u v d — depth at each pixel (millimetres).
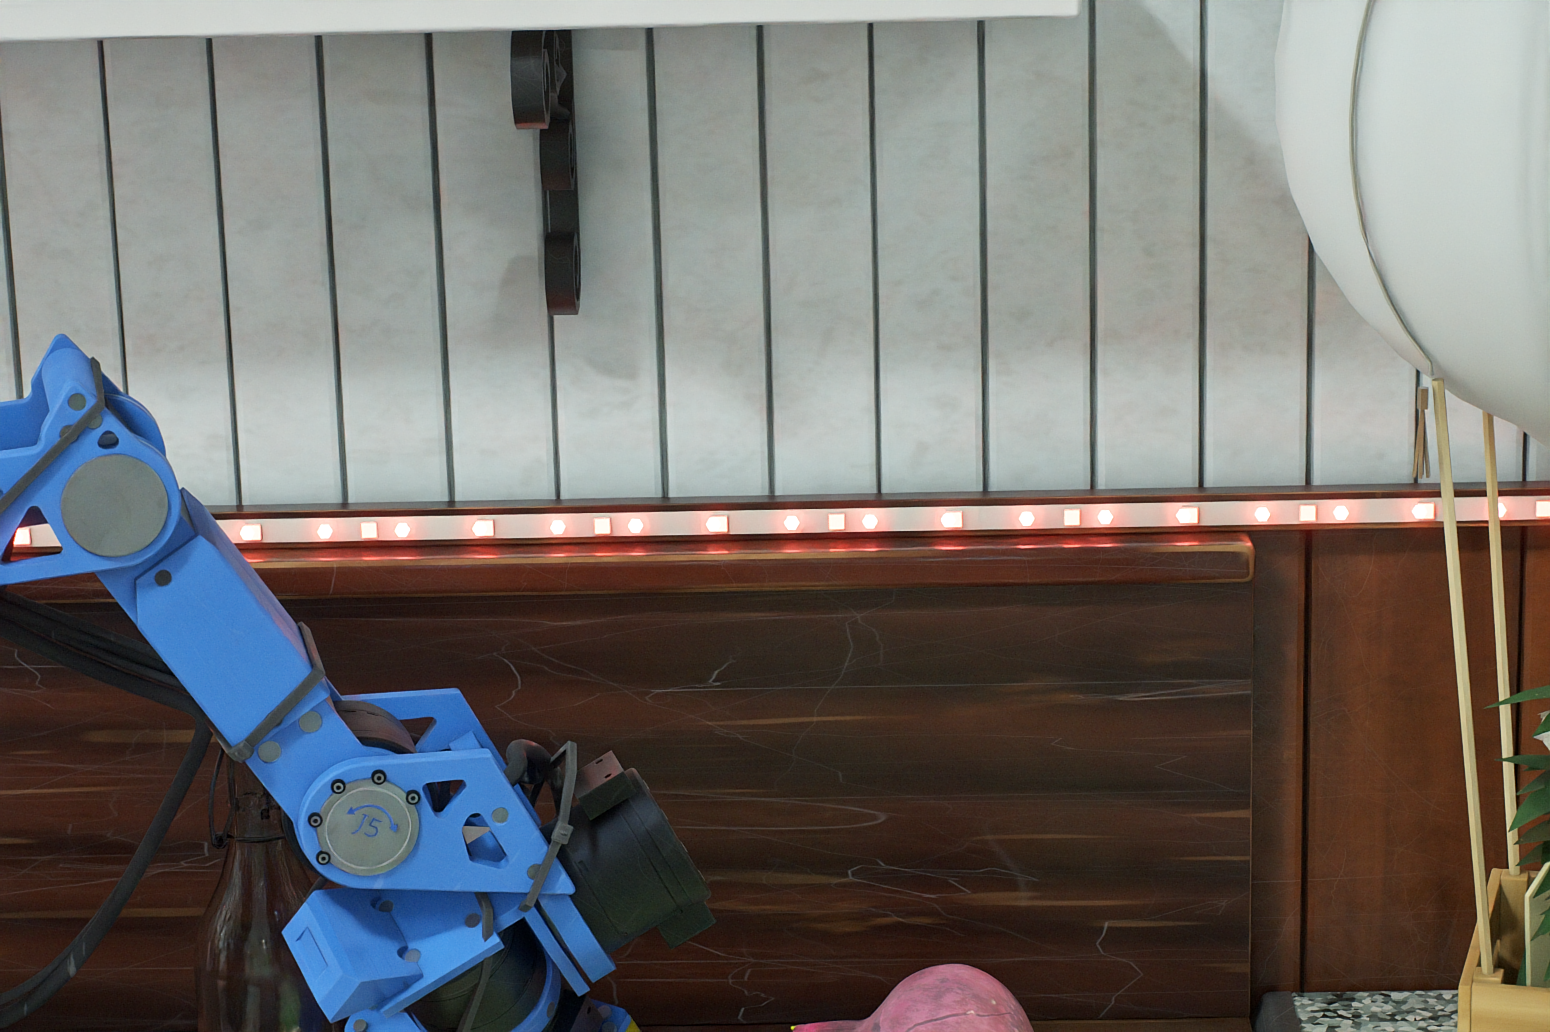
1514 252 1382
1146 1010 1750
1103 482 1704
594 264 1682
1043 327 1685
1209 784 1720
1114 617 1700
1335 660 1724
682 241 1679
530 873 1437
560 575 1688
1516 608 1716
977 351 1689
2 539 1360
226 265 1690
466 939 1443
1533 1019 1533
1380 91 1401
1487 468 1614
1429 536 1707
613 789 1465
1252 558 1680
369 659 1713
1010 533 1698
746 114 1663
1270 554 1711
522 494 1712
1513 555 1708
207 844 1739
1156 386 1691
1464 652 1495
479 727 1494
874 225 1678
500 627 1708
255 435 1707
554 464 1710
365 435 1706
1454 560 1483
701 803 1728
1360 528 1693
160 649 1390
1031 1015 1753
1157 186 1667
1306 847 1752
